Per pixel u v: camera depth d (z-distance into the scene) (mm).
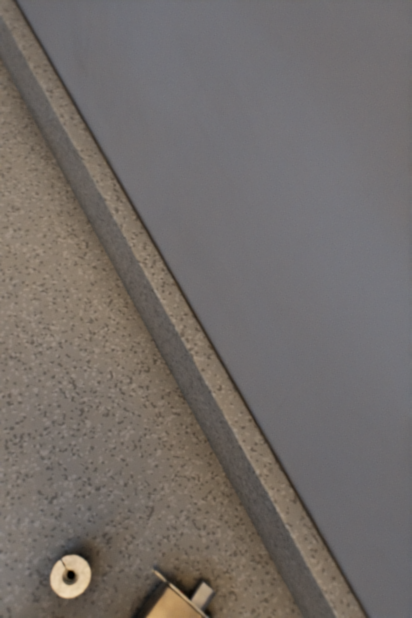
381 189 200
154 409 448
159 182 376
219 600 404
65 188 510
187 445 443
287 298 289
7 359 439
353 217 219
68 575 390
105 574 395
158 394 454
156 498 422
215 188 310
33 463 413
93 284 479
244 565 417
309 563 360
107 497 415
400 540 286
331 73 199
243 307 339
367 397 261
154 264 421
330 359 276
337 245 235
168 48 294
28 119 531
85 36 389
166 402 453
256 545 424
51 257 481
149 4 293
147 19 302
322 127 215
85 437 428
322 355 281
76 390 441
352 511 320
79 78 434
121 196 438
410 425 240
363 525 315
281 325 306
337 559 366
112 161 443
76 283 476
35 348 447
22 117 530
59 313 463
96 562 397
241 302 339
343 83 196
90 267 485
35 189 503
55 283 472
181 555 410
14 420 422
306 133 224
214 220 327
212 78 268
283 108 231
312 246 251
